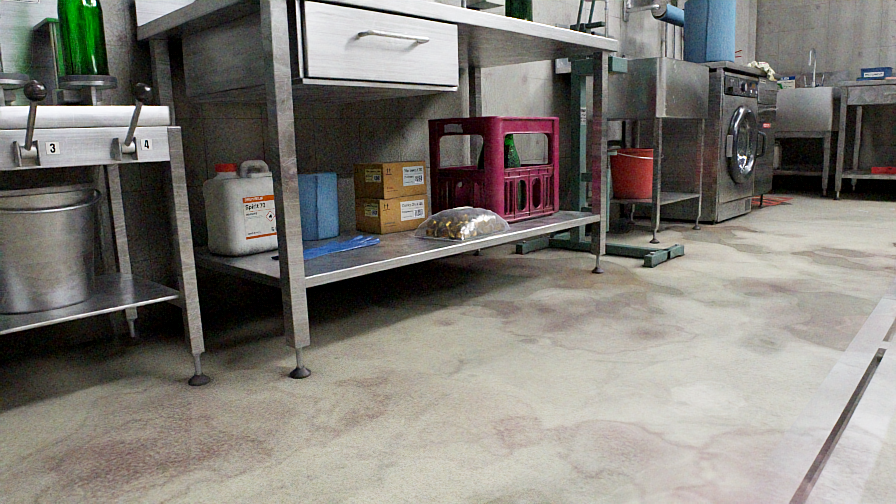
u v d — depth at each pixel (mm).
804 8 5069
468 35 1745
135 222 1697
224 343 1597
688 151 3465
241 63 1401
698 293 1961
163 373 1391
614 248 2614
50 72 1379
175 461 995
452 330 1659
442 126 2074
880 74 4544
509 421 1115
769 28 5288
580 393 1227
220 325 1759
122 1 1601
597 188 2234
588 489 889
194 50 1554
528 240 3063
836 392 1179
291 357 1481
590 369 1352
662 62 2711
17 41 1322
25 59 1338
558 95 3162
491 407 1176
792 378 1258
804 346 1443
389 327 1701
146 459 1002
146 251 1728
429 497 882
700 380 1269
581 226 2723
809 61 4872
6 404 1225
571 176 2699
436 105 2520
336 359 1460
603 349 1476
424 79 1491
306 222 1812
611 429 1071
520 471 945
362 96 1671
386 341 1583
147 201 1714
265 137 1967
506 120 1972
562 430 1074
